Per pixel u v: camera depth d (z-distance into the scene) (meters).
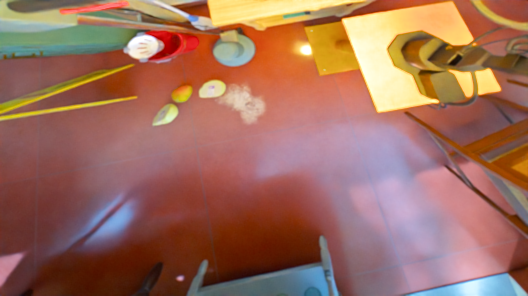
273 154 1.151
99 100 1.245
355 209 1.076
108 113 1.224
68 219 1.085
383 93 0.516
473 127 1.171
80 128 1.205
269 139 1.172
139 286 1.006
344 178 1.114
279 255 1.029
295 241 1.044
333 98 1.226
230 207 1.087
